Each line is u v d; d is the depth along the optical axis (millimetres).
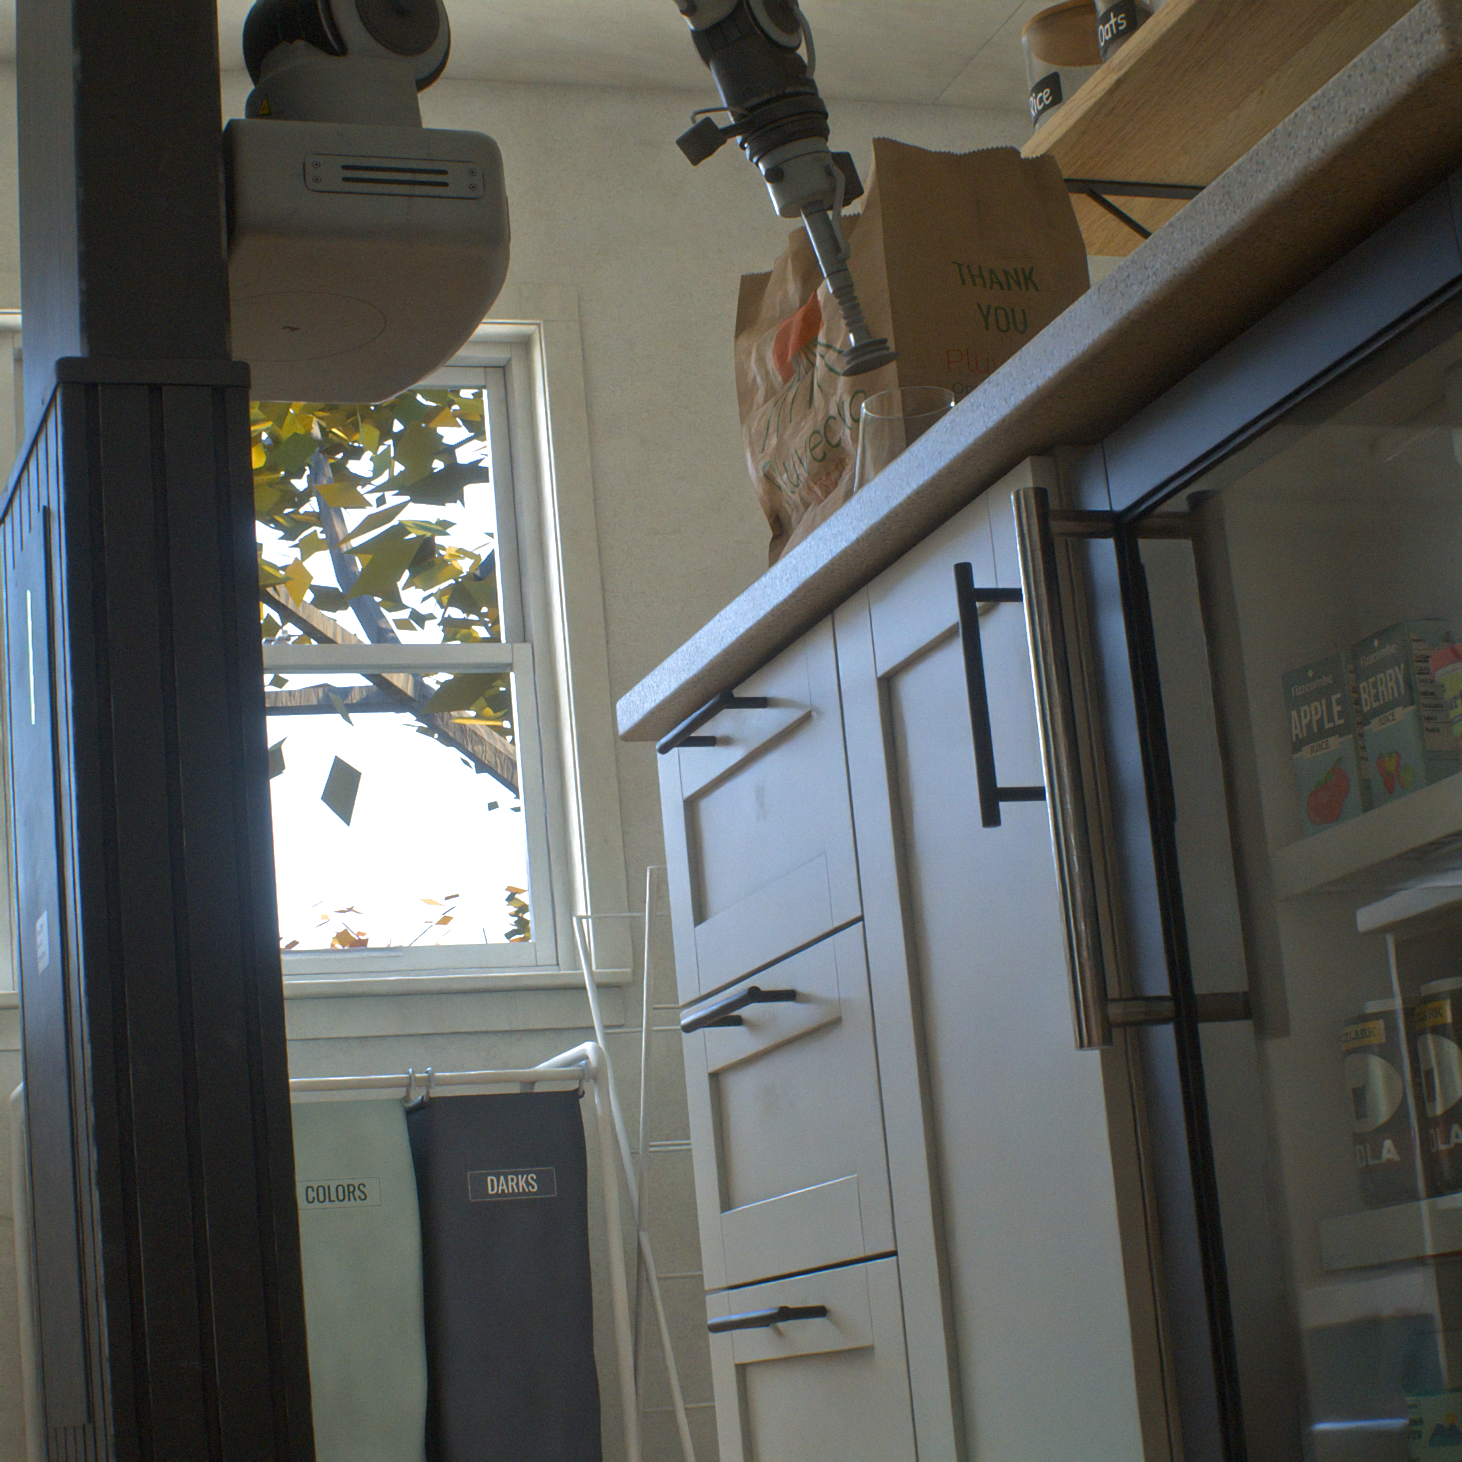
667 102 5227
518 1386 4172
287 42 1922
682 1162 4772
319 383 2065
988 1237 1987
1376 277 1525
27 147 1948
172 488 1706
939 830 2058
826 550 2138
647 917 4319
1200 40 2413
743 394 2585
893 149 2382
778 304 2544
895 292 2327
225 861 1664
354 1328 4115
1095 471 1837
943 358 2309
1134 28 2602
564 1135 4283
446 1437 4150
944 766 2049
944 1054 2054
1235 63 2462
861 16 5014
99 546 1688
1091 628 1846
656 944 4847
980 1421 2001
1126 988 1823
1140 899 1788
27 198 1944
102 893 1636
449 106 5096
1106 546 1825
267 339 1974
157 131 1771
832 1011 2232
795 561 2198
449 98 5100
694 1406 4238
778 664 2332
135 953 1634
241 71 4994
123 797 1653
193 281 1755
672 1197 4753
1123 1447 1781
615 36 5007
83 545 1680
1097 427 1874
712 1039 2493
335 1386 4087
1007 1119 1957
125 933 1635
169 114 1776
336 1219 4142
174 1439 1577
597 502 5002
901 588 2096
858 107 5343
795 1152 2332
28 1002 1834
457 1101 4244
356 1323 4118
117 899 1643
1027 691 1902
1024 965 1930
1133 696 1794
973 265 2353
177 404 1719
